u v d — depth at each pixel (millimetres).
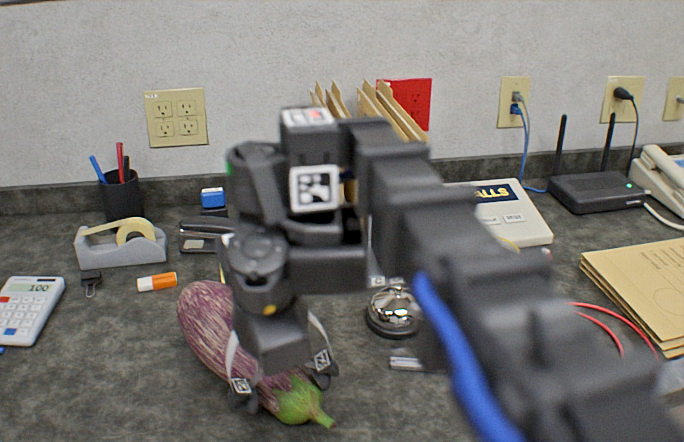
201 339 579
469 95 1068
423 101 1049
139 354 640
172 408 562
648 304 699
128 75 922
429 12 983
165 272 814
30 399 548
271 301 346
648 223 966
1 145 920
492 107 1089
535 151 1154
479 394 142
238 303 390
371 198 320
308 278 335
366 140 352
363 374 626
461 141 1107
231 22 923
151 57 918
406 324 678
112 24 880
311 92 942
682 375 592
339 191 737
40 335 655
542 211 1017
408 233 245
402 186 284
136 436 519
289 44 959
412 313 595
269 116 1007
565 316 174
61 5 847
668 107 1177
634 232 935
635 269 783
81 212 986
